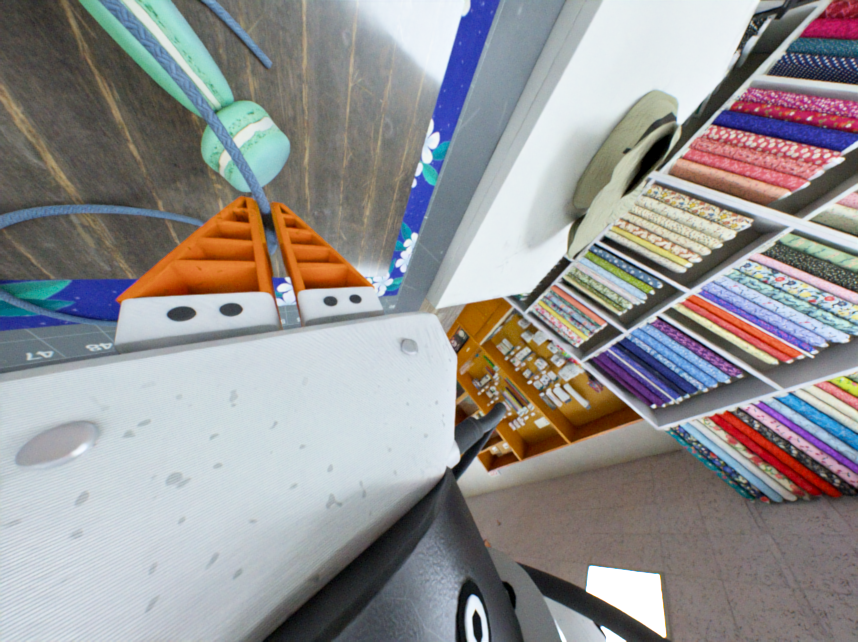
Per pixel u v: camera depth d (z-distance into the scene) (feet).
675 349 4.606
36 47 0.270
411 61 0.495
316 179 0.551
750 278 3.755
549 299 6.457
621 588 4.626
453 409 0.186
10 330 0.431
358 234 0.740
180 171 0.410
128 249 0.443
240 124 0.307
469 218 1.041
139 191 0.398
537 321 6.967
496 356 9.353
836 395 3.402
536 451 8.738
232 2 0.323
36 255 0.382
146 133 0.359
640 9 0.667
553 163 0.988
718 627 3.361
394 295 1.145
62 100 0.302
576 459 9.055
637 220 4.630
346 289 0.229
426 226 0.917
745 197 3.906
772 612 3.146
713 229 3.934
